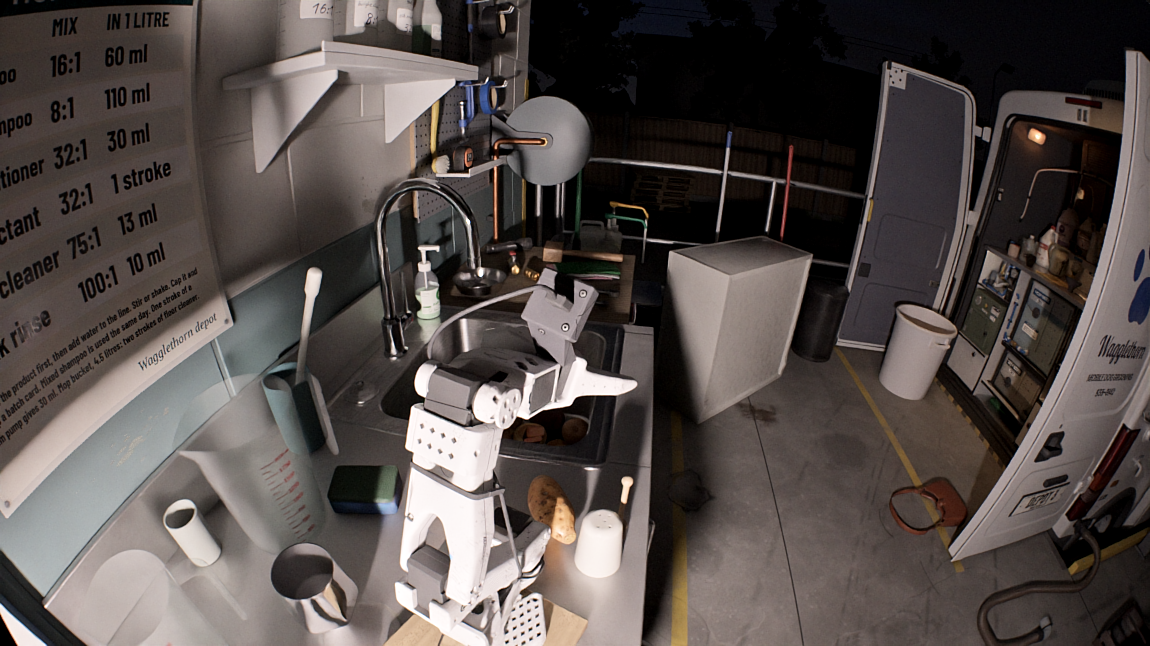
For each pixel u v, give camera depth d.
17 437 0.166
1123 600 0.596
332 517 0.496
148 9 0.253
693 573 1.330
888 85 2.046
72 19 0.157
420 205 1.052
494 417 0.250
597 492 0.587
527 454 0.644
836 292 2.440
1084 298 1.385
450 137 1.158
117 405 0.316
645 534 0.522
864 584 1.203
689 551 1.416
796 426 2.056
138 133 0.306
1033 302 1.784
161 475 0.370
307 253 0.692
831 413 2.147
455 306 1.098
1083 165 1.435
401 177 0.980
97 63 0.215
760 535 1.465
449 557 0.271
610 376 0.349
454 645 0.354
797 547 1.398
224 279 0.502
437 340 0.971
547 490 0.525
